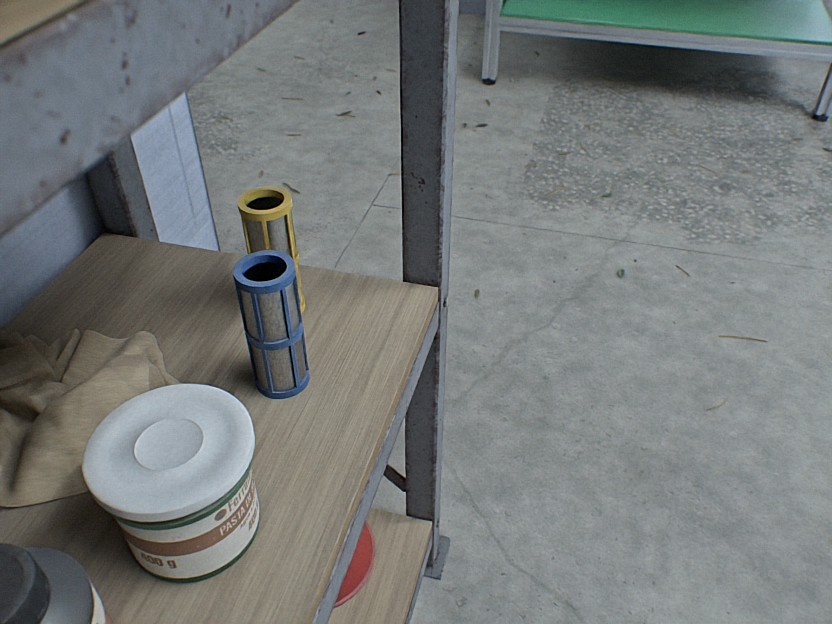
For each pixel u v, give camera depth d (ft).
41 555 1.256
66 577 1.217
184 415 1.523
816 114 7.079
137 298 2.294
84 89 0.582
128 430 1.492
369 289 2.328
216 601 1.518
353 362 2.069
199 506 1.365
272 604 1.513
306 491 1.730
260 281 1.870
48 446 1.752
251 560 1.591
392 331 2.171
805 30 6.894
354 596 2.916
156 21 0.658
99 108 0.603
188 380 2.015
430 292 2.315
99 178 2.436
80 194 2.493
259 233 2.006
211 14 0.746
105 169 2.404
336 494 1.723
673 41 7.027
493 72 7.708
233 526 1.507
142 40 0.643
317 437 1.857
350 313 2.236
